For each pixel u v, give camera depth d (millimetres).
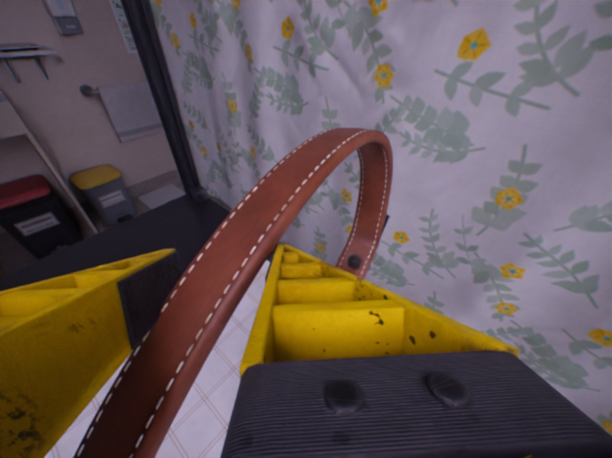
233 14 418
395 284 478
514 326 370
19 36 1333
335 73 351
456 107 276
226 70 488
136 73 1777
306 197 104
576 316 306
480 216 320
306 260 85
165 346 81
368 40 303
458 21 240
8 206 1341
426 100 289
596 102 213
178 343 80
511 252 312
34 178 1515
